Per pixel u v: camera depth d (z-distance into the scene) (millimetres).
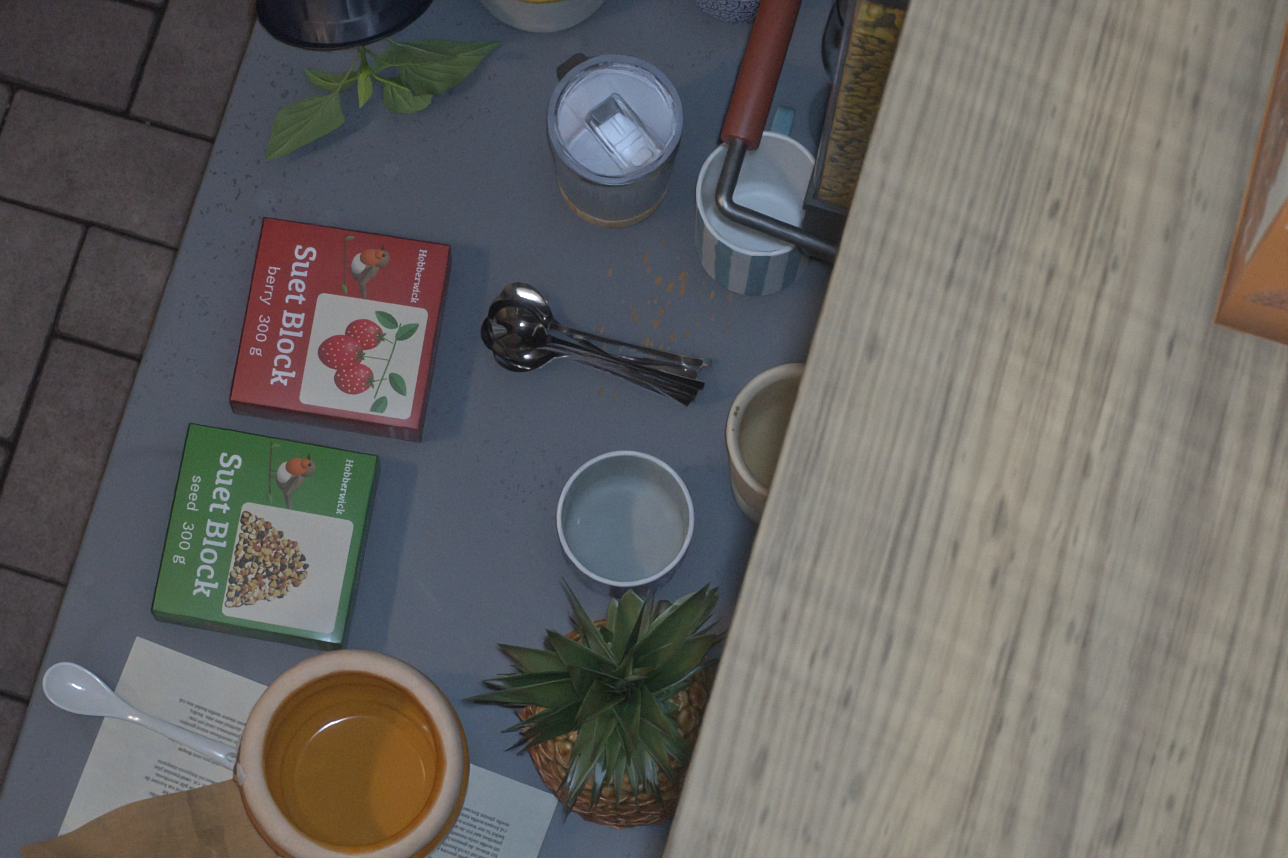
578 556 2254
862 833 1045
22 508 3129
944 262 1086
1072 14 1105
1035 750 1052
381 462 2280
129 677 2244
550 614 2259
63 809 2225
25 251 3182
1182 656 1059
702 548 2270
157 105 3216
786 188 2306
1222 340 1082
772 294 2310
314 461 2243
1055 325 1082
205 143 3208
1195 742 1053
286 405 2252
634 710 1990
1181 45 1104
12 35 3230
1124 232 1089
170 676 2245
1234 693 1056
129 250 3184
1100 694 1056
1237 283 1047
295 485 2239
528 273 2310
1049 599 1062
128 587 2258
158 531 2267
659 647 1997
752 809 1046
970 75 1100
